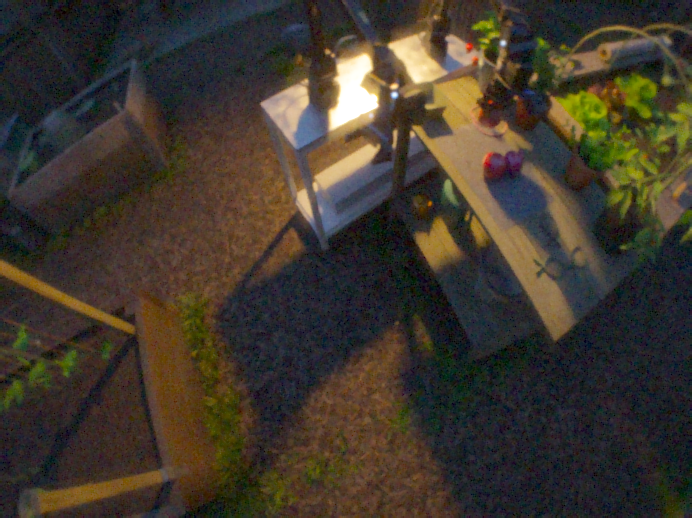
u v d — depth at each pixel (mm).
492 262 1198
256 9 3152
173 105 2394
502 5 583
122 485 617
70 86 2524
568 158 857
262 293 1588
